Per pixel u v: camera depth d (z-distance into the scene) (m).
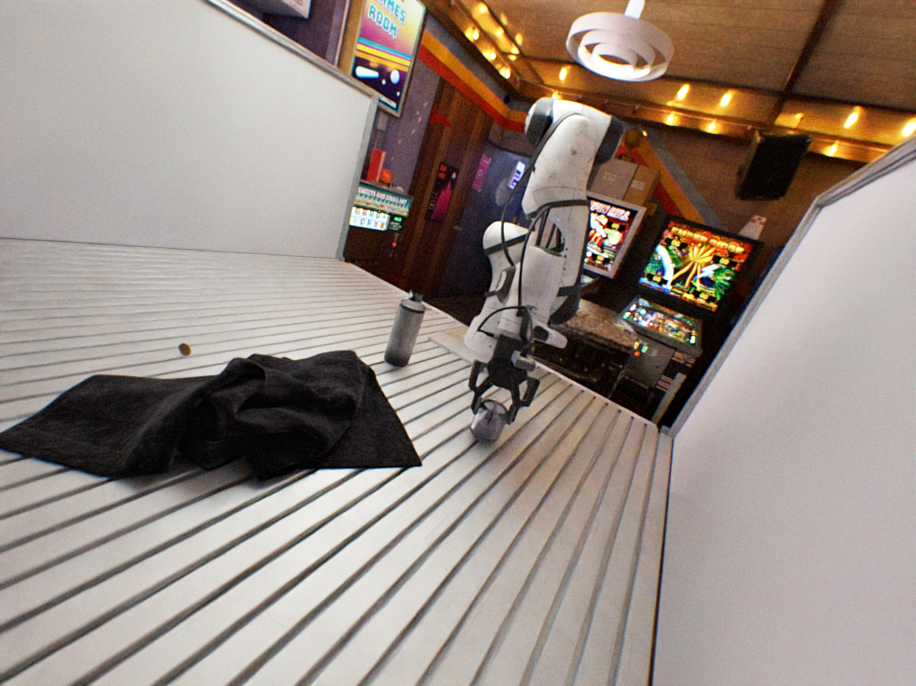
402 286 4.467
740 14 2.154
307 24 2.827
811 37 2.109
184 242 1.196
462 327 1.401
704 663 0.354
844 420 0.349
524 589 0.501
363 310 1.236
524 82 4.333
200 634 0.338
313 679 0.345
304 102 1.298
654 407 4.069
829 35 2.075
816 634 0.250
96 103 0.908
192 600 0.360
